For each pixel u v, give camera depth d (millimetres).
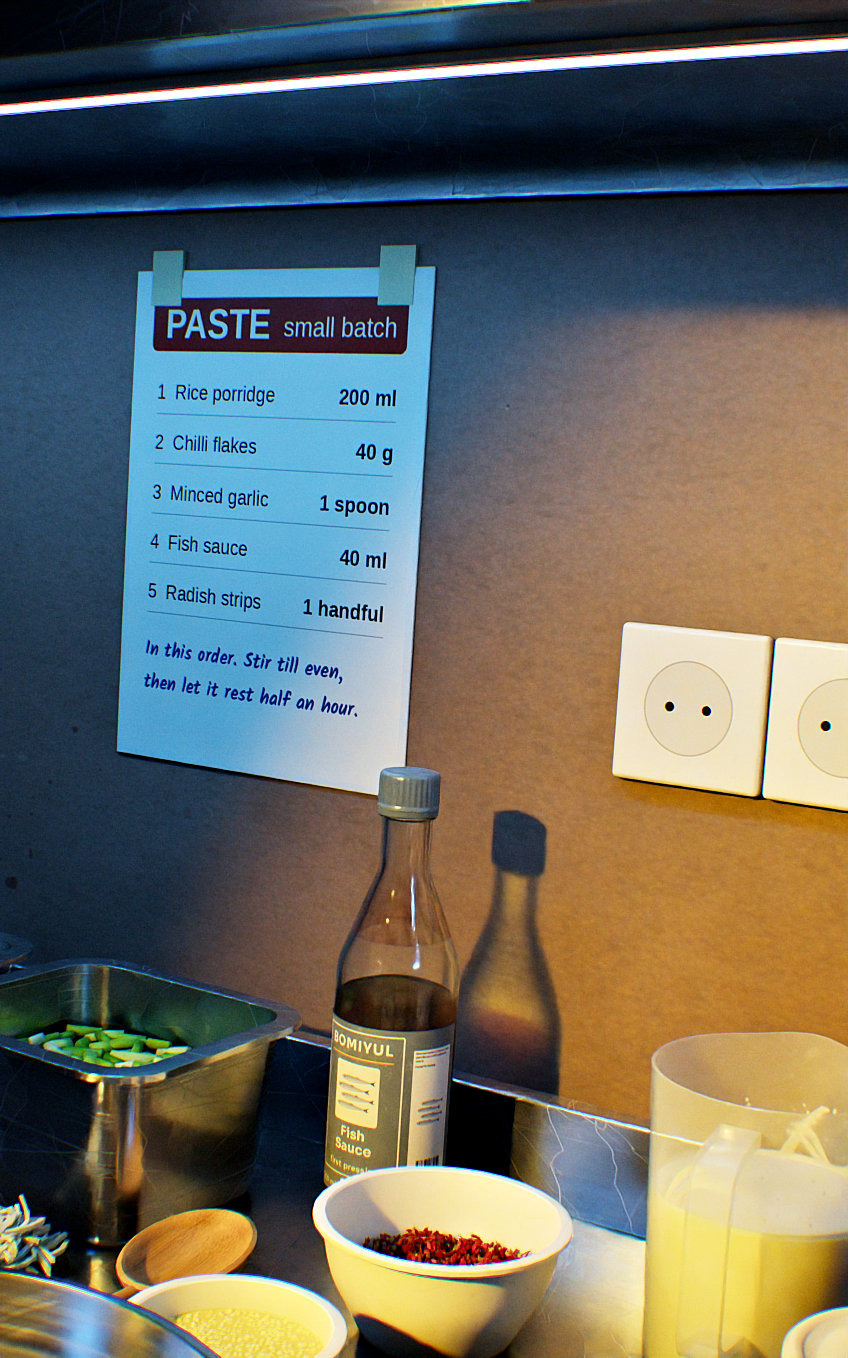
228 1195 941
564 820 988
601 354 958
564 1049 997
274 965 1099
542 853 996
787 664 906
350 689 1053
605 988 981
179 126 959
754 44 690
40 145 1038
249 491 1082
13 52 701
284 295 1060
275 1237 909
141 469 1125
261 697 1088
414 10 605
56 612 1174
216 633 1102
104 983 1034
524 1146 971
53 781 1185
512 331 985
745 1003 939
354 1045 916
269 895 1098
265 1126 1063
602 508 964
